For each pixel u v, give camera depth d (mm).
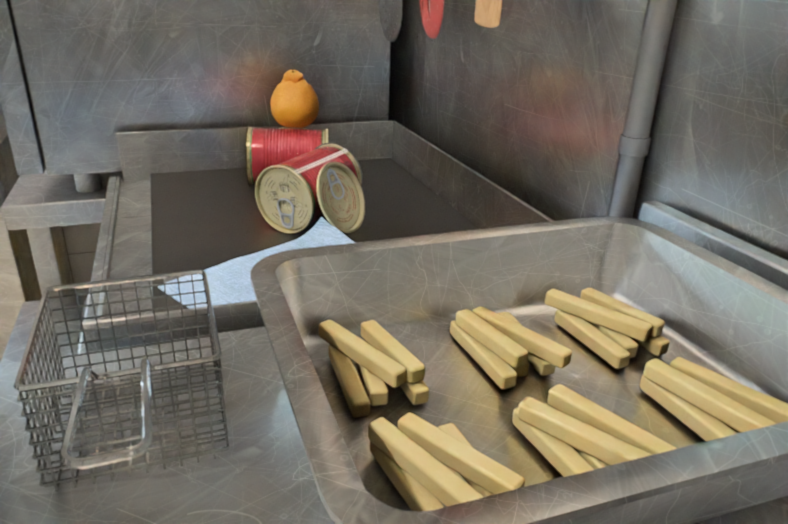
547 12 685
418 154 998
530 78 731
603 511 270
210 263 698
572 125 666
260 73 1022
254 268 412
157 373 409
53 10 895
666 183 548
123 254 740
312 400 287
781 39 434
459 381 412
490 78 820
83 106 957
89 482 325
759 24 448
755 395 365
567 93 667
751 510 321
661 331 443
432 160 947
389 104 1199
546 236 491
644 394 405
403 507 313
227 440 344
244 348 444
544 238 491
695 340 453
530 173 754
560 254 500
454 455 314
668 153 542
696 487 287
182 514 308
